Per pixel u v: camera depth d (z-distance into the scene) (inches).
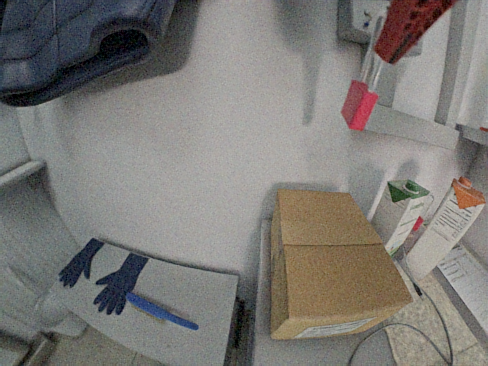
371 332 6.21
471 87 6.37
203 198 17.81
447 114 7.73
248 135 13.84
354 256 7.25
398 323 5.82
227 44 10.49
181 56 11.25
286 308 5.57
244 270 23.79
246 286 26.56
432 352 3.33
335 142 12.88
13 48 4.95
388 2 5.01
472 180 9.59
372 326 5.96
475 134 5.99
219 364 11.69
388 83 8.13
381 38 3.12
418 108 9.58
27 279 17.32
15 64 5.56
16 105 7.65
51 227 26.86
